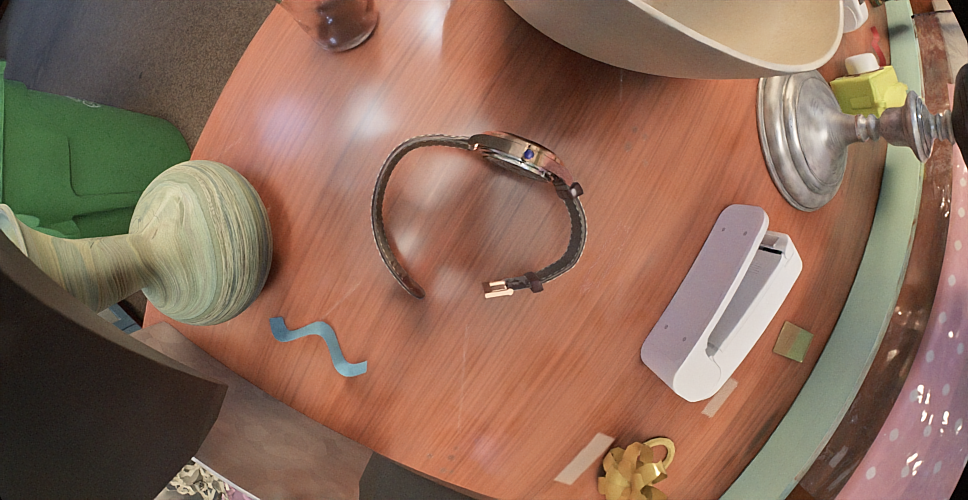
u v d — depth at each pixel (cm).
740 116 19.4
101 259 8.0
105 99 90.2
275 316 19.6
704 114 19.2
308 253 19.2
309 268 19.3
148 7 85.3
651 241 20.3
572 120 18.9
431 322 20.2
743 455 24.4
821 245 21.5
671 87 18.8
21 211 27.8
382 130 18.4
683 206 20.1
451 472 22.1
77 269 6.6
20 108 23.8
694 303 18.8
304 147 18.2
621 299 20.7
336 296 19.7
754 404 23.3
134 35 86.9
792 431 22.1
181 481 14.5
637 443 20.2
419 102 18.3
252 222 15.0
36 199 32.3
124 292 9.3
